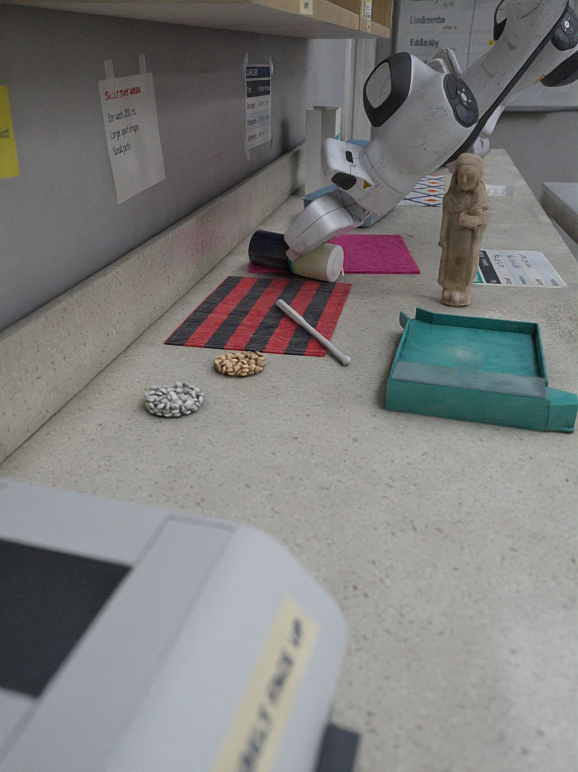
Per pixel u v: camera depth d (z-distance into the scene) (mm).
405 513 501
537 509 506
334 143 877
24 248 601
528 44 836
